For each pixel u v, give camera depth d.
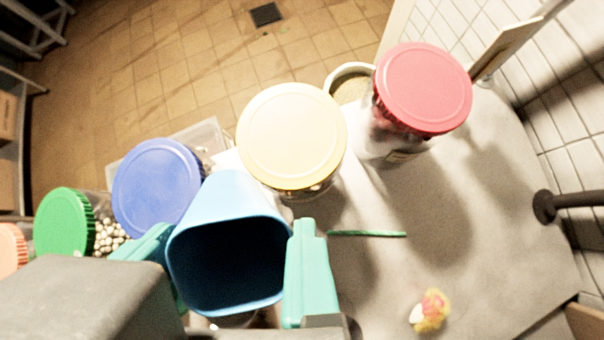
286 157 0.220
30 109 1.511
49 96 1.510
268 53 1.404
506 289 0.329
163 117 1.369
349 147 0.394
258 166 0.220
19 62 1.655
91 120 1.415
